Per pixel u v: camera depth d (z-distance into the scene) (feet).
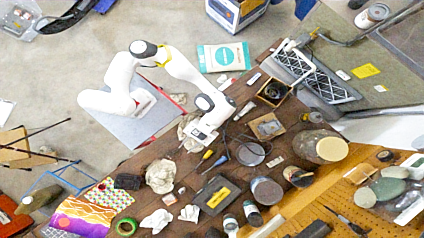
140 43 3.613
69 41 7.969
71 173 7.552
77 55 7.923
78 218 4.417
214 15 7.644
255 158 4.504
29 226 7.394
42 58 7.911
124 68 3.789
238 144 4.565
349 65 4.511
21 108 7.749
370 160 3.571
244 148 4.522
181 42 7.972
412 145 3.111
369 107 5.251
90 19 8.044
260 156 4.499
